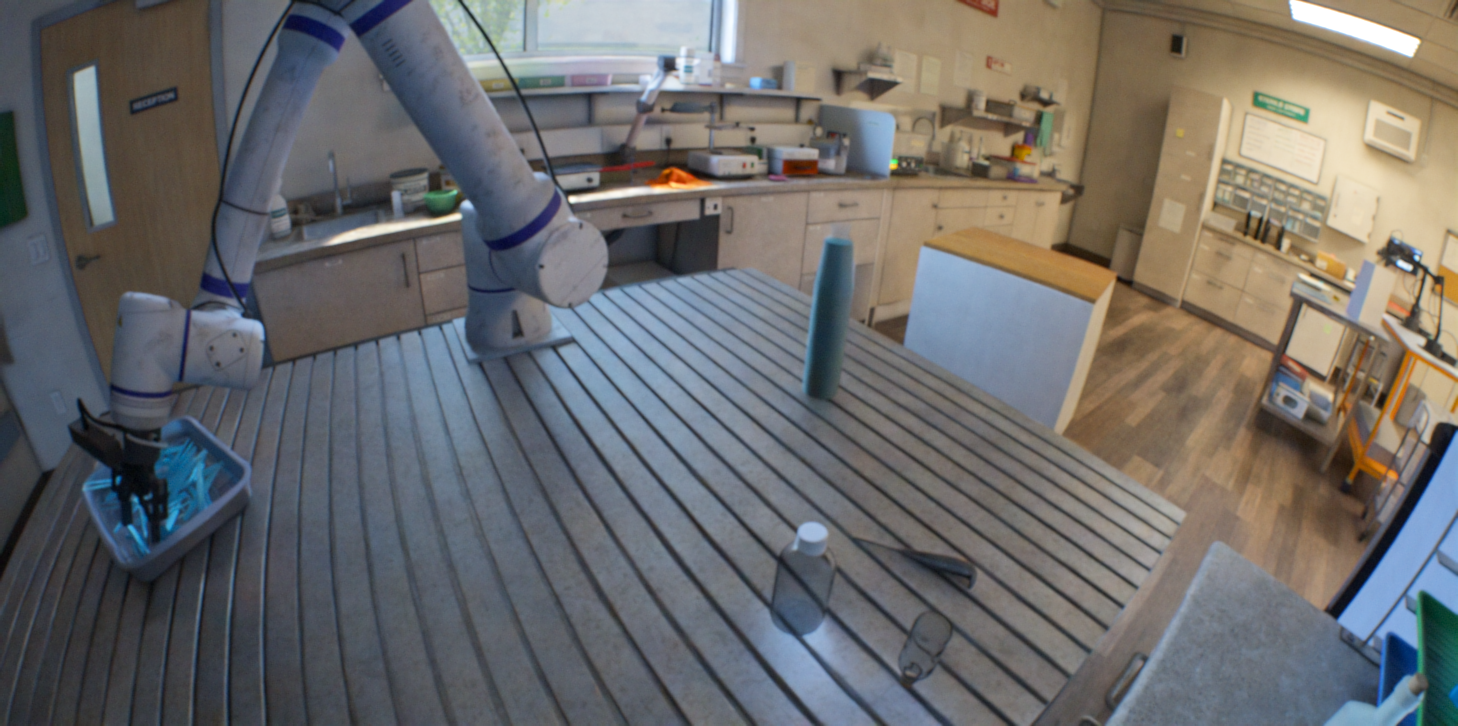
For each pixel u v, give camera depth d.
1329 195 3.190
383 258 1.698
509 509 0.748
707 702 0.508
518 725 0.459
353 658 0.483
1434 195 2.205
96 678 0.320
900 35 3.299
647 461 0.851
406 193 1.916
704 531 0.734
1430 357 1.472
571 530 0.709
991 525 0.752
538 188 0.879
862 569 0.679
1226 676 0.394
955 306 2.268
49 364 1.263
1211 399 2.900
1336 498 1.952
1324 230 3.325
